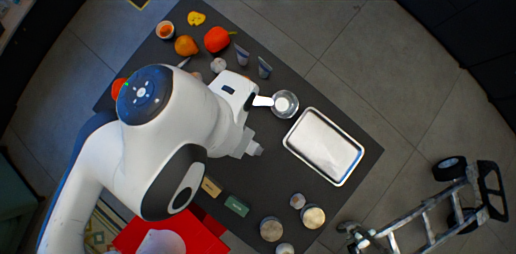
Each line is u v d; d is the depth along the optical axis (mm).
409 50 1756
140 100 252
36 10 1280
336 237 1710
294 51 1718
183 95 263
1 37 1176
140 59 884
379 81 1740
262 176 897
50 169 1627
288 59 1715
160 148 268
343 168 905
